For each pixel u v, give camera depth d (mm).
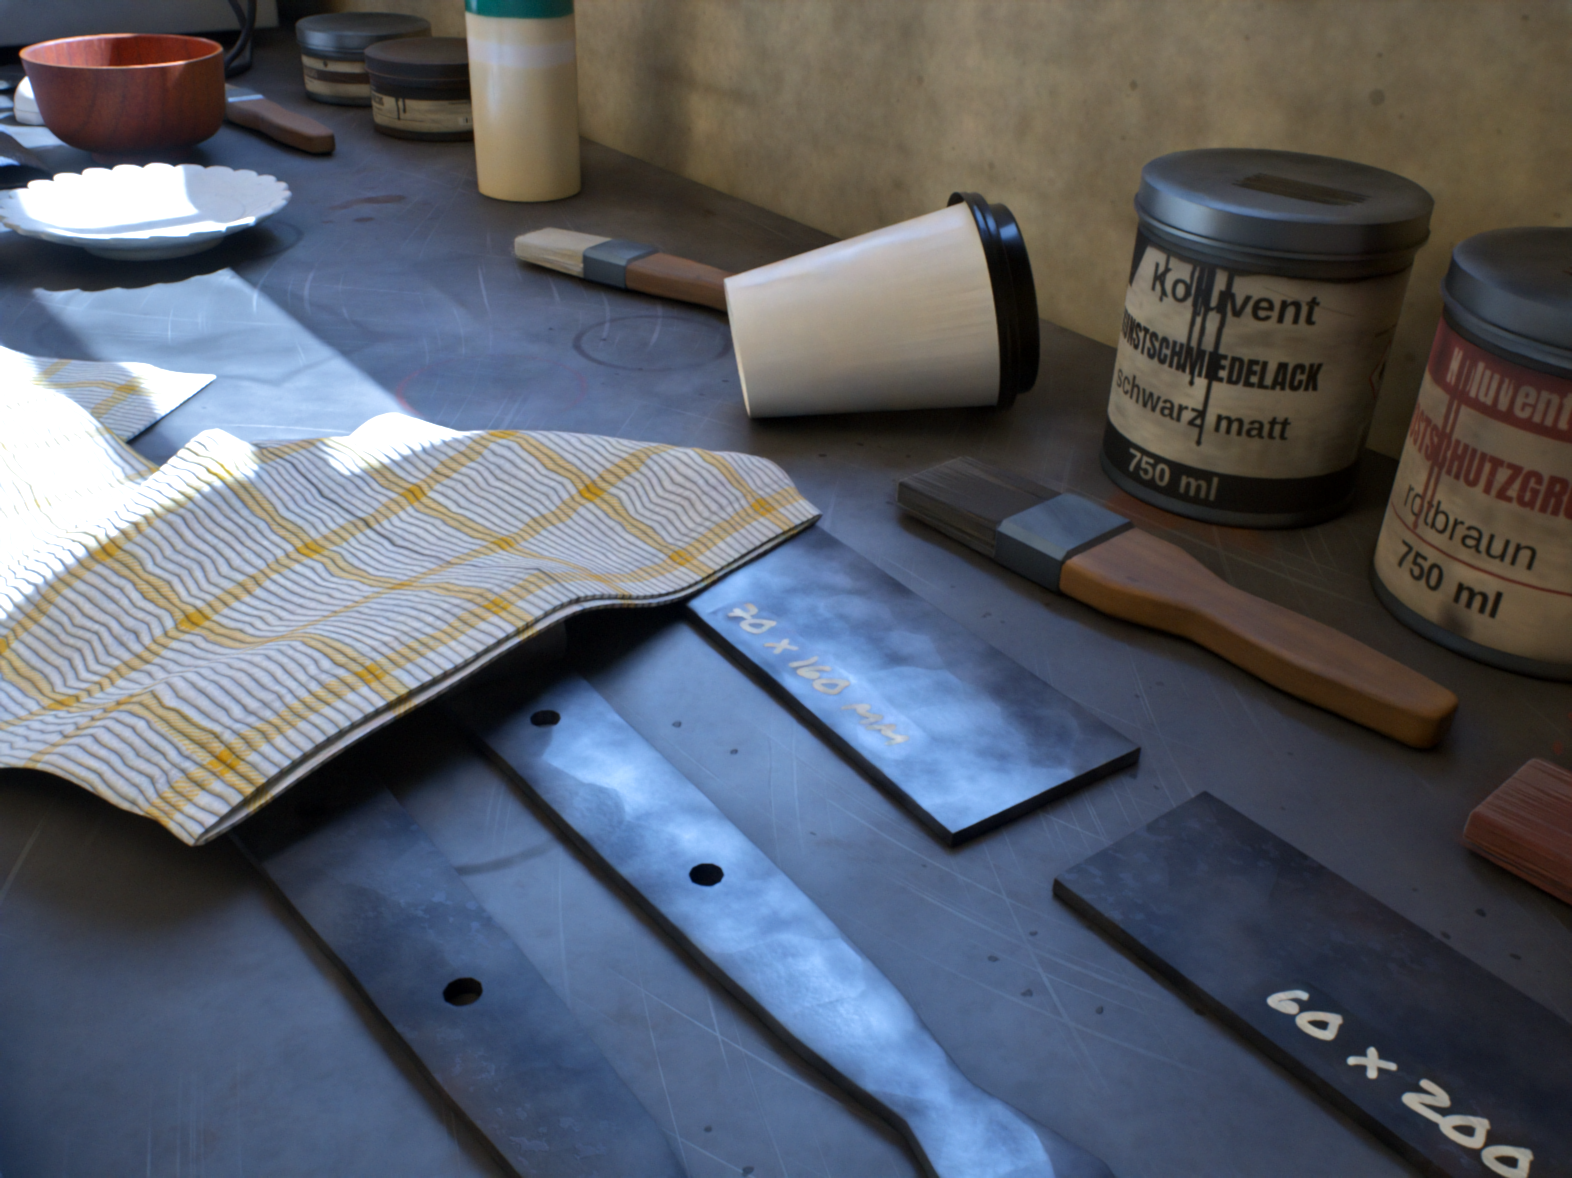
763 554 490
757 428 594
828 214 860
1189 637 454
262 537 451
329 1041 306
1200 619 448
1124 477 552
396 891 339
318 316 691
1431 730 404
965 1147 282
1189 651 454
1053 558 475
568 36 848
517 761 384
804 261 574
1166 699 430
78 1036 304
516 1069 295
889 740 398
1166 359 517
